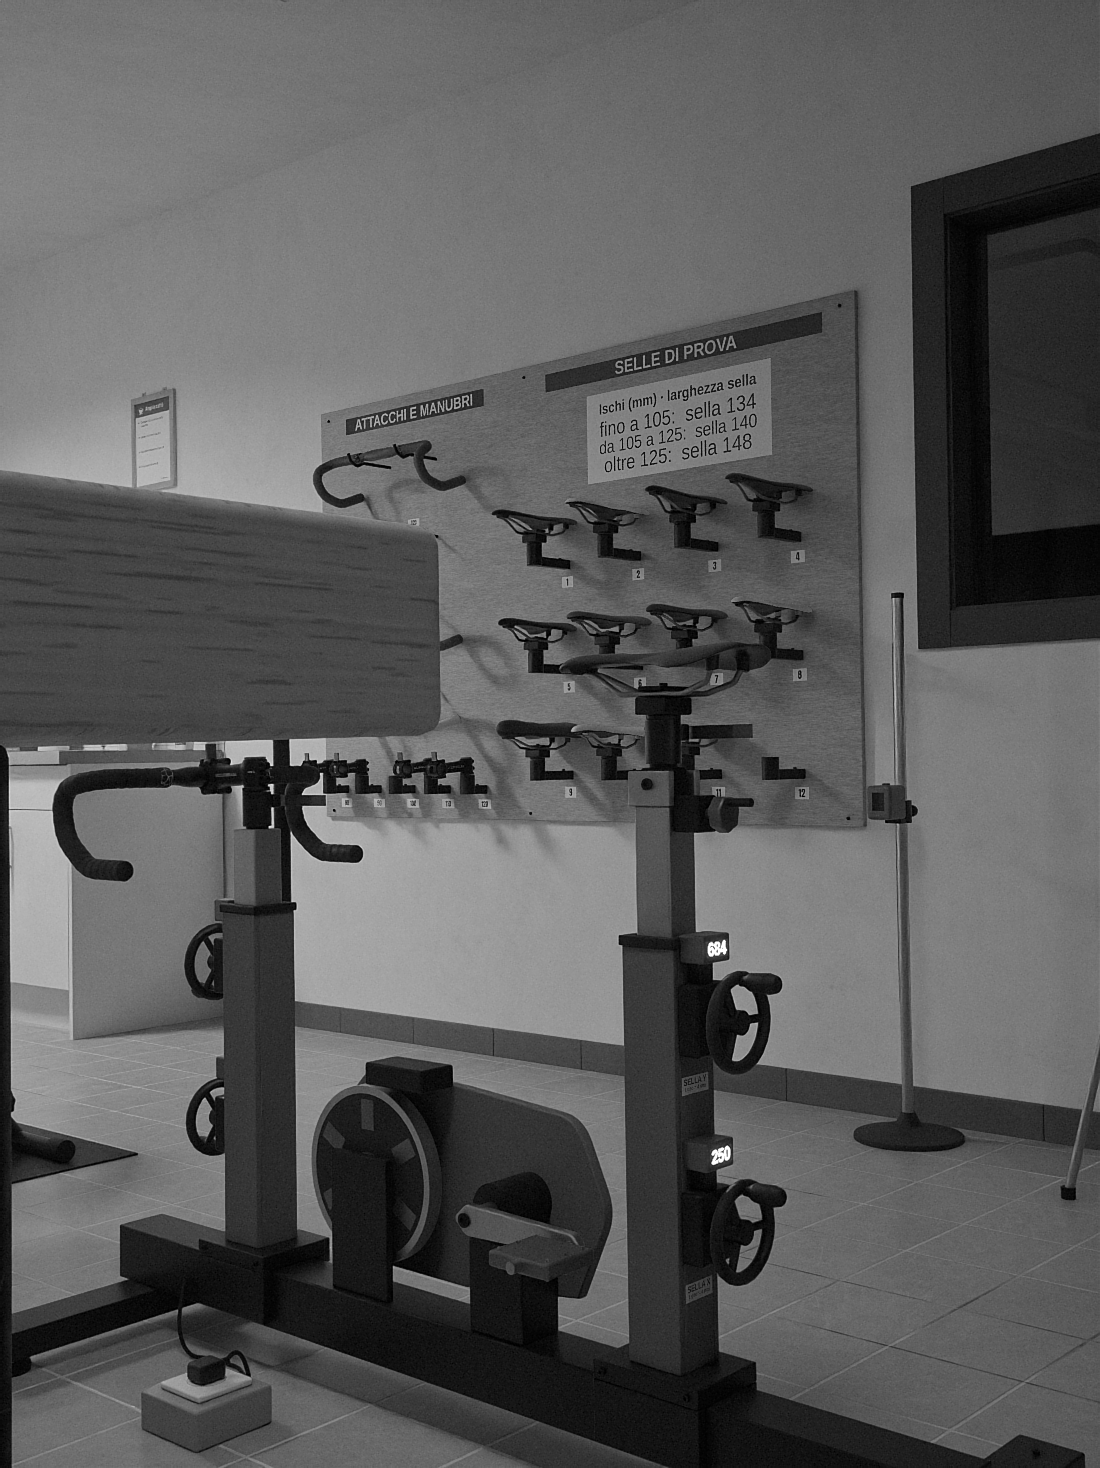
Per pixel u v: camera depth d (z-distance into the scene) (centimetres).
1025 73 364.3
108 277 603.2
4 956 28.2
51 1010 531.2
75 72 463.0
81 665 23.9
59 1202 322.6
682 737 189.7
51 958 519.4
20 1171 345.8
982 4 371.3
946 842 376.3
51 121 497.7
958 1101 373.2
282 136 511.2
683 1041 182.8
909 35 383.5
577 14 430.9
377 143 505.8
